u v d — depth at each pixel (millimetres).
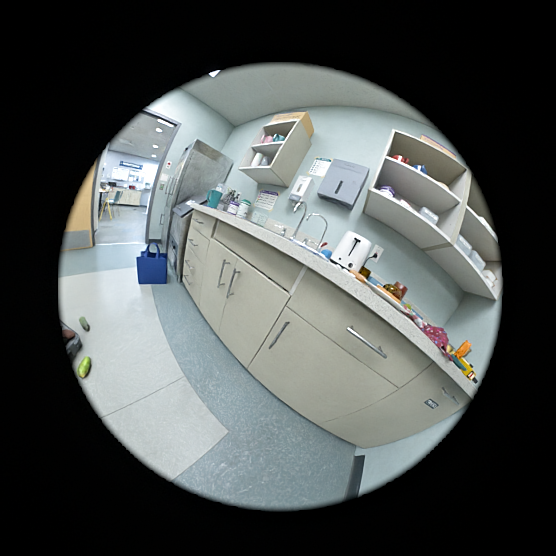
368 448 293
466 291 281
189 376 530
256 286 516
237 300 598
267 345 541
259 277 500
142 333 528
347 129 498
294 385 500
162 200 1217
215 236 665
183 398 403
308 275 393
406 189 400
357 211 698
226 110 695
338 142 590
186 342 707
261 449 327
